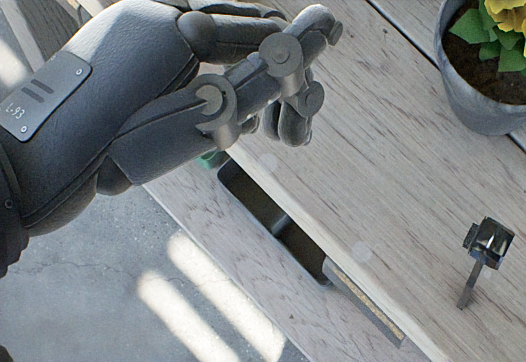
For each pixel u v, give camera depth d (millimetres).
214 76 437
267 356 1523
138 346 1520
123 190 440
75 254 1547
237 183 1396
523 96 690
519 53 659
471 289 672
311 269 1374
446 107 750
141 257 1549
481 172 741
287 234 1383
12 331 1519
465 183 738
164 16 438
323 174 736
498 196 737
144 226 1560
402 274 722
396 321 743
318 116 746
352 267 731
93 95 424
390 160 740
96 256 1547
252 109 443
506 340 715
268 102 446
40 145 421
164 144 430
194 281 1544
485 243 602
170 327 1528
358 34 761
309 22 444
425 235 729
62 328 1522
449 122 748
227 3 470
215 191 1396
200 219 1387
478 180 739
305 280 1373
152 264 1547
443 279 723
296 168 737
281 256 1379
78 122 422
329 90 750
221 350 1523
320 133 743
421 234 729
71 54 442
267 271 1374
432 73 756
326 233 727
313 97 486
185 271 1547
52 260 1544
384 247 726
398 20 764
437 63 759
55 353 1514
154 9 443
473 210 734
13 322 1521
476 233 604
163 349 1520
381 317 796
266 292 1368
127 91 425
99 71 429
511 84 690
